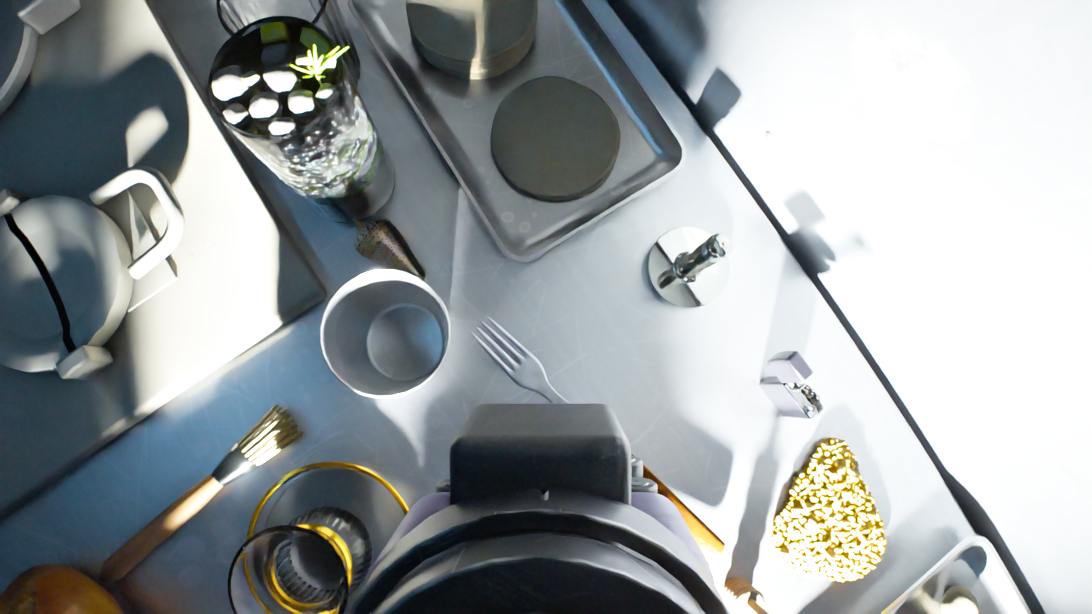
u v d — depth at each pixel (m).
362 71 0.430
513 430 0.109
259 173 0.415
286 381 0.399
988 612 0.408
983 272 0.296
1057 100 0.211
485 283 0.417
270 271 0.387
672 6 0.400
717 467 0.412
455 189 0.424
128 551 0.362
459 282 0.416
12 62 0.376
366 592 0.093
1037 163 0.234
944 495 0.421
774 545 0.404
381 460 0.396
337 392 0.400
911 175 0.304
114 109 0.394
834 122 0.332
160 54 0.401
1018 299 0.284
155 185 0.368
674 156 0.426
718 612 0.092
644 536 0.092
